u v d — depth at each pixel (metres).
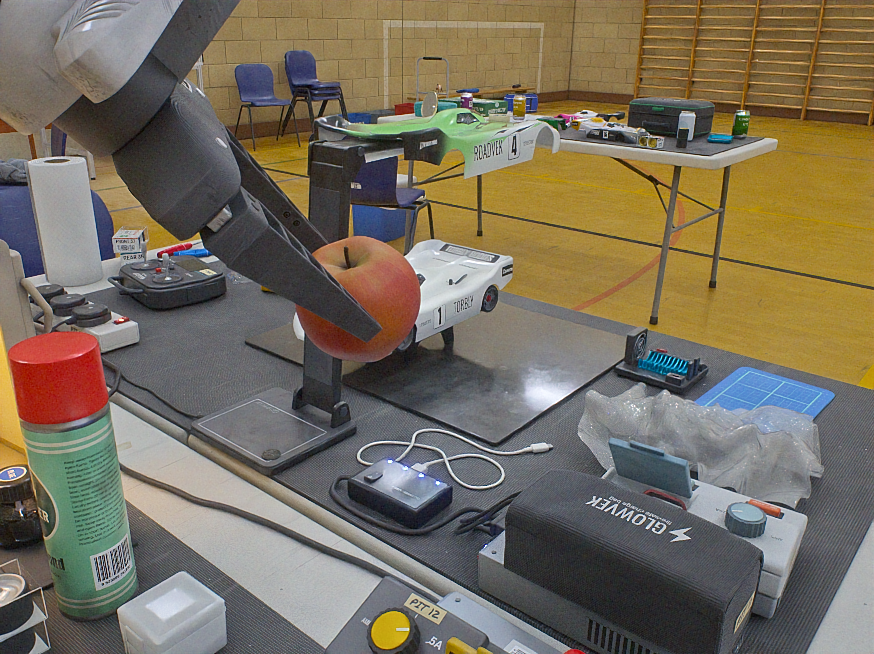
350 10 9.009
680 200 5.723
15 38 0.265
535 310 1.354
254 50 8.137
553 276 3.967
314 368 0.941
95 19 0.241
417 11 9.852
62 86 0.279
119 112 0.301
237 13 7.874
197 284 1.345
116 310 1.325
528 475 0.861
